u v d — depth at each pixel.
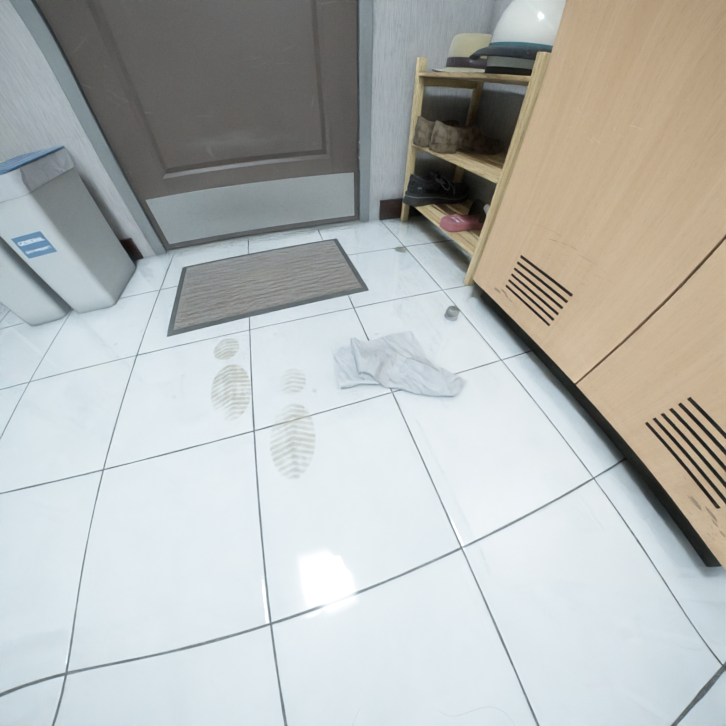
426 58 0.702
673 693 0.233
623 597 0.308
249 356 0.608
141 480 0.420
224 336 0.651
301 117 0.778
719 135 0.207
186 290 0.774
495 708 0.246
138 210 0.808
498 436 0.480
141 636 0.285
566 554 0.352
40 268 0.582
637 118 0.276
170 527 0.376
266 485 0.423
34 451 0.440
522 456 0.454
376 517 0.394
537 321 0.535
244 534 0.375
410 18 0.649
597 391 0.437
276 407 0.520
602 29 0.268
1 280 0.559
